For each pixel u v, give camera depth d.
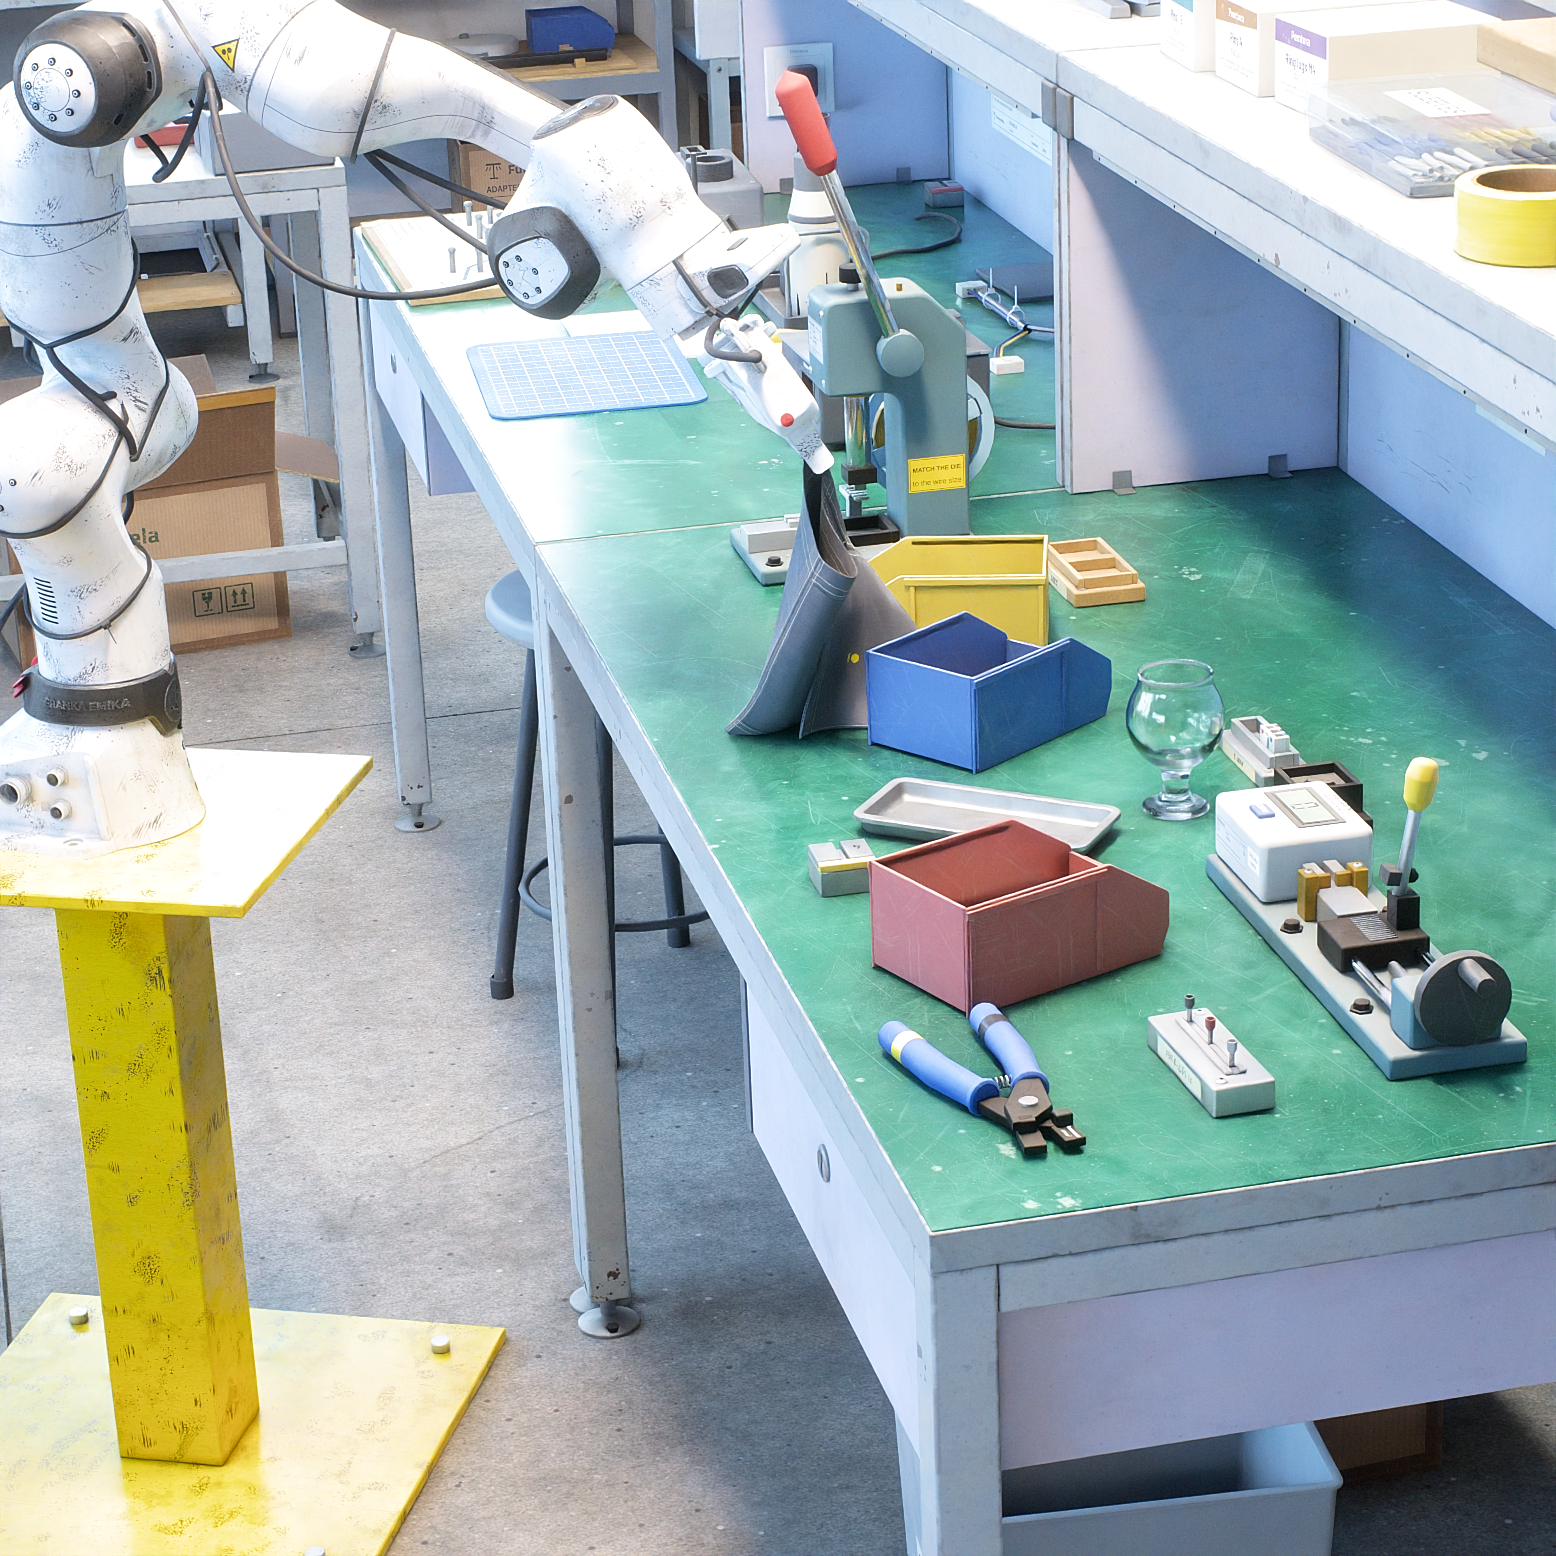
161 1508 3.294
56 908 3.043
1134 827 2.653
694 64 7.696
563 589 3.209
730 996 4.293
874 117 4.643
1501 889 2.524
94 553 3.037
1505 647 2.977
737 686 2.962
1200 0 3.147
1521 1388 3.416
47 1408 3.463
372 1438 3.391
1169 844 2.621
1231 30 3.099
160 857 3.106
